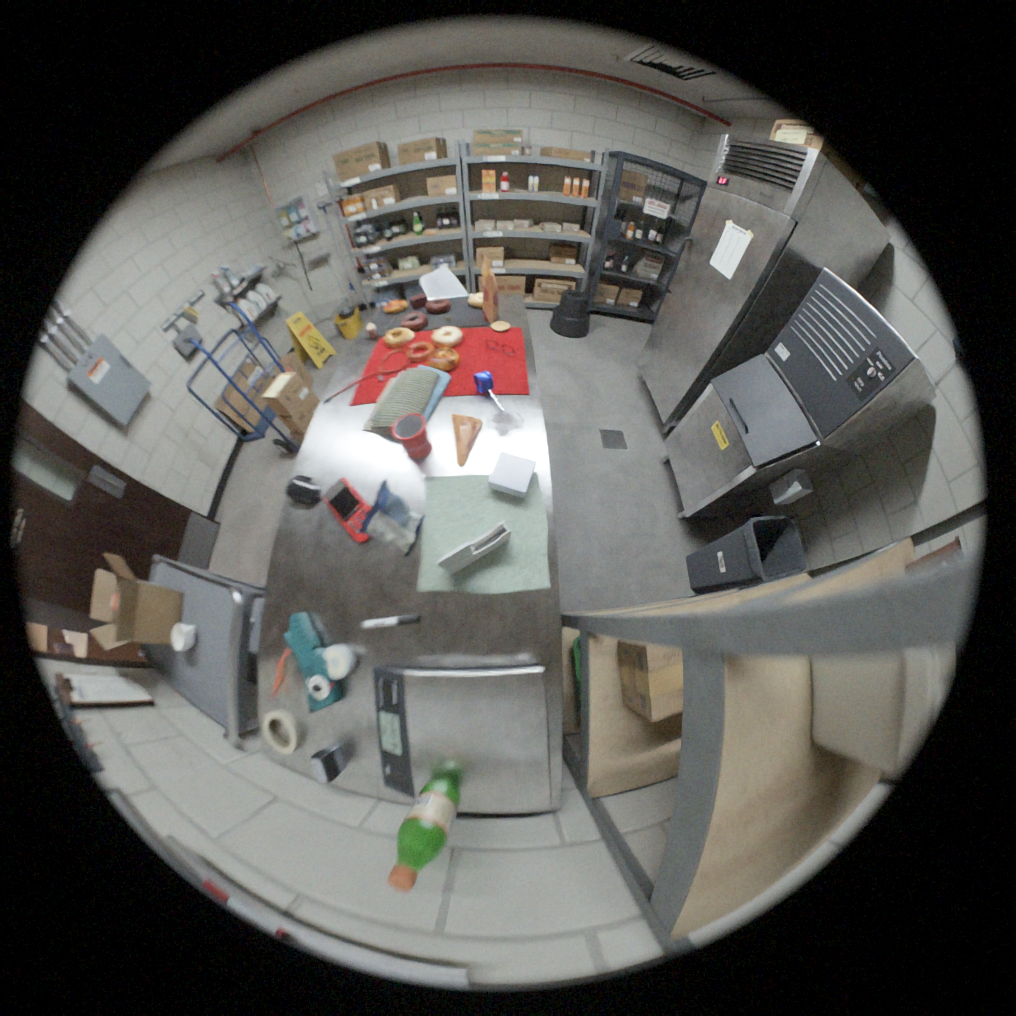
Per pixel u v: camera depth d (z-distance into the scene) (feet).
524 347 2.785
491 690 1.273
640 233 5.170
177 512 3.629
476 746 1.130
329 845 0.537
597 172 4.059
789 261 1.409
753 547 2.781
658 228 5.119
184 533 3.824
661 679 1.155
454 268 6.808
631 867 0.443
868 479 1.817
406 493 2.044
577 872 0.513
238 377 5.426
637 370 6.924
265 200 3.341
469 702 1.244
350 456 2.205
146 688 0.901
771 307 2.202
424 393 2.280
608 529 4.955
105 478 1.624
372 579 1.771
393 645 1.586
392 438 2.269
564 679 2.553
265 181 2.693
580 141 3.141
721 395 3.197
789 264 1.447
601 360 7.051
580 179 4.395
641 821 0.803
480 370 2.594
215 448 5.050
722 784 0.324
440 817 0.679
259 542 4.872
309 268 6.531
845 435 1.623
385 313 3.293
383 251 6.704
